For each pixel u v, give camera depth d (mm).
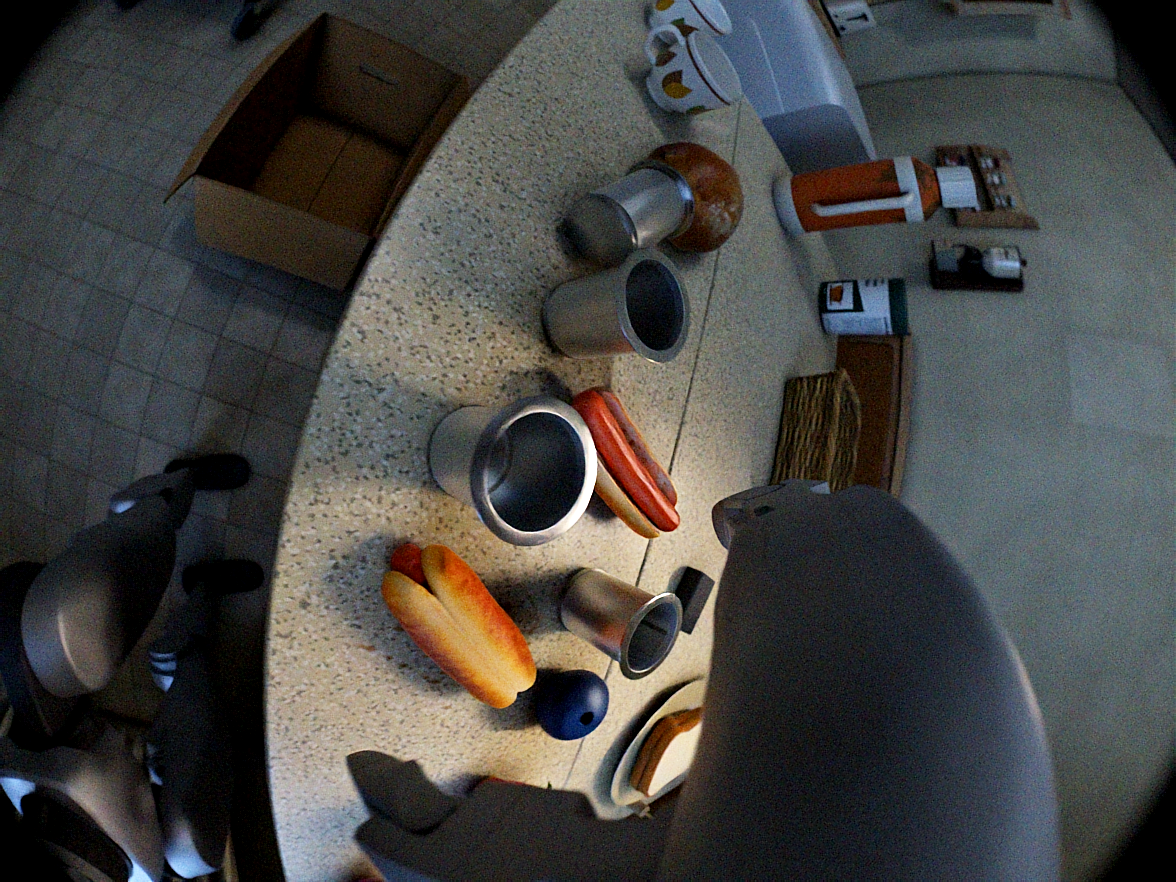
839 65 455
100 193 270
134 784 76
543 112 207
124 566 156
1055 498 539
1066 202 467
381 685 182
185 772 152
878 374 975
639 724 363
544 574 254
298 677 150
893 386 950
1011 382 697
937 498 831
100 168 244
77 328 316
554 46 200
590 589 252
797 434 465
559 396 246
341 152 651
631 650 251
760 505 94
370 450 174
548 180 219
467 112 174
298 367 700
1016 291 682
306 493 154
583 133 230
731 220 268
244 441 635
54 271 233
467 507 212
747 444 428
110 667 108
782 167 478
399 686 190
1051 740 309
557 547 259
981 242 783
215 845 120
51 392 283
